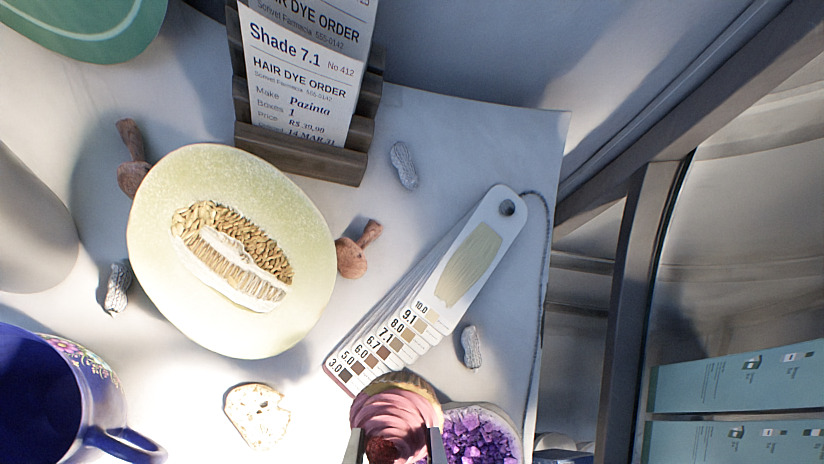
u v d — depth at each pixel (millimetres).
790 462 350
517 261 420
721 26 411
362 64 277
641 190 441
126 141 337
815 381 345
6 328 250
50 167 346
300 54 278
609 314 463
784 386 355
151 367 371
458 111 397
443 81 407
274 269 319
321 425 401
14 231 284
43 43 340
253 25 270
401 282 399
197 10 356
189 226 304
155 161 356
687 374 416
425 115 392
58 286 352
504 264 418
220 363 380
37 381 345
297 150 343
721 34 411
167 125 356
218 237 309
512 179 412
